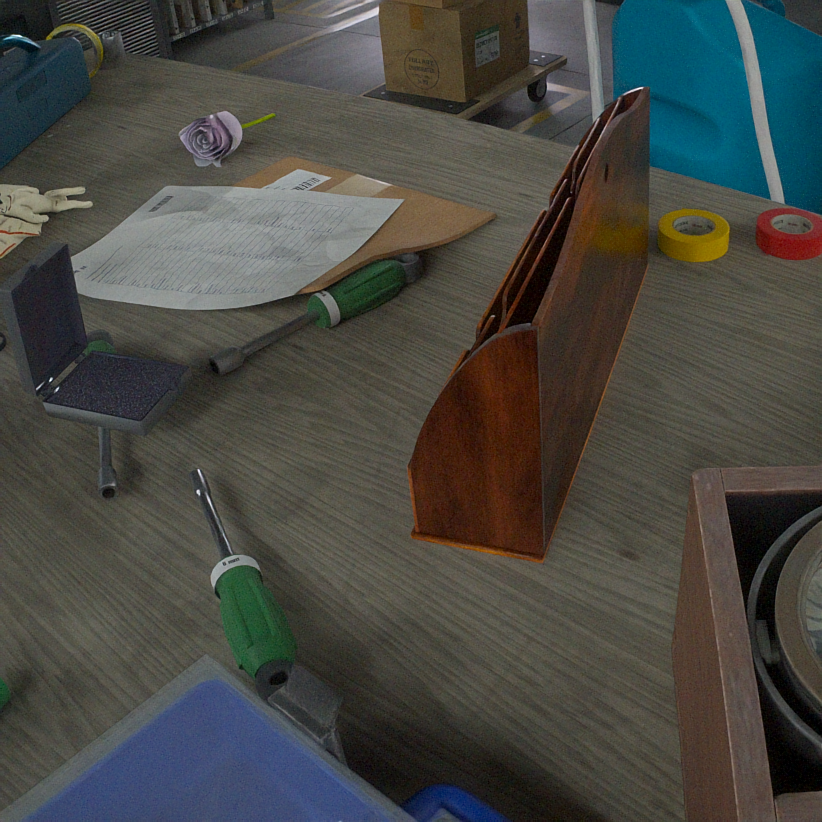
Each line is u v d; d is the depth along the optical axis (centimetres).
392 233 91.9
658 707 50.8
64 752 51.9
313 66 376.0
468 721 51.5
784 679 38.5
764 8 194.2
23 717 54.0
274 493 66.9
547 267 58.7
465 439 56.1
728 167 201.6
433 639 56.1
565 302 55.4
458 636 56.0
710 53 188.6
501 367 52.2
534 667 53.8
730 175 202.6
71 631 58.9
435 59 289.4
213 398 75.9
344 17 425.4
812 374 70.8
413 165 104.4
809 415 67.4
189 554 63.2
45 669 56.7
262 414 73.7
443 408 55.3
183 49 416.4
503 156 104.1
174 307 86.6
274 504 66.1
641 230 78.2
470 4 280.7
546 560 59.8
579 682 52.7
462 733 51.0
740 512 45.2
